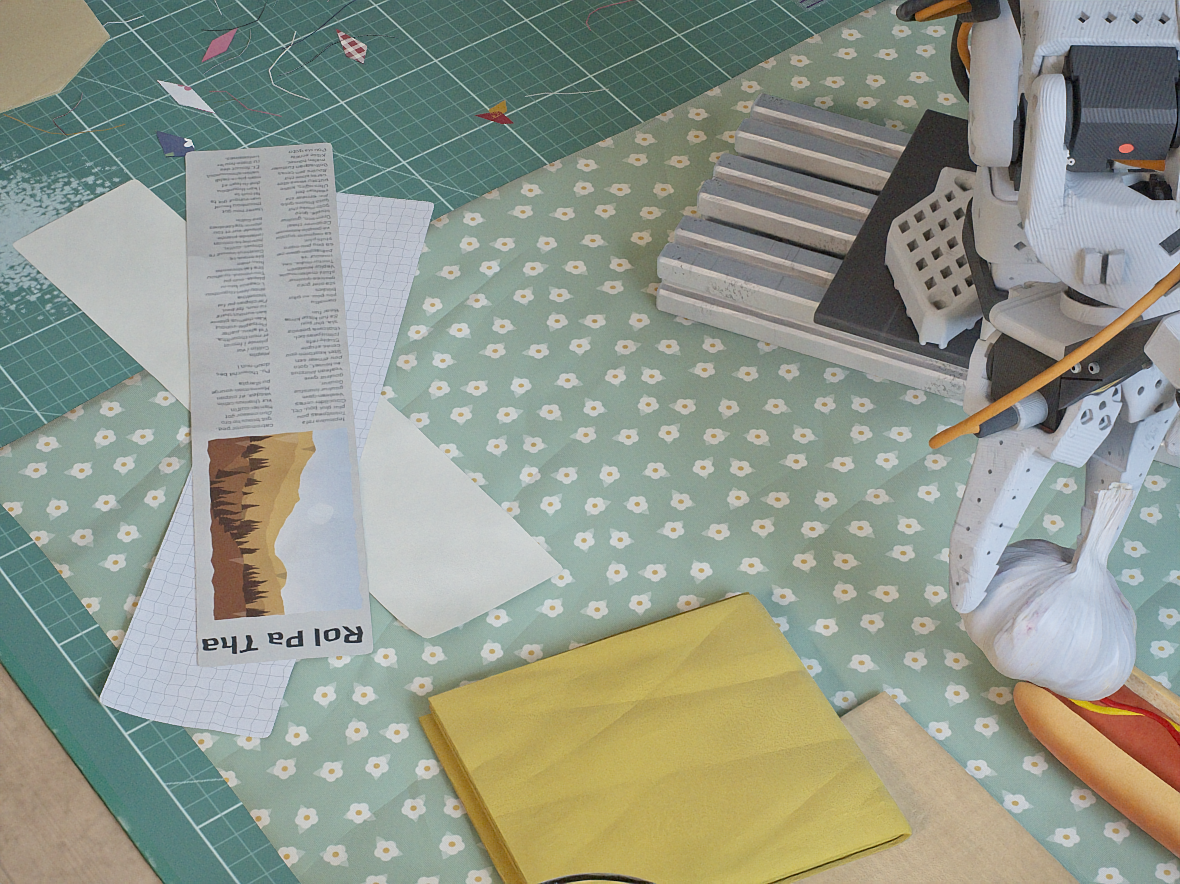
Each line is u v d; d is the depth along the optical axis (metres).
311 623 0.991
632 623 0.993
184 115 1.191
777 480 1.041
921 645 0.985
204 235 1.136
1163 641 0.987
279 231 1.138
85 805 0.941
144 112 1.193
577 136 1.181
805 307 1.067
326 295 1.111
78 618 0.995
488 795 0.922
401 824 0.932
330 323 1.099
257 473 1.042
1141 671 0.941
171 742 0.956
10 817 0.938
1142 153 0.827
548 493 1.037
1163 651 0.983
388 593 1.002
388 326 1.099
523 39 1.228
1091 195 0.831
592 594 1.002
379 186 1.159
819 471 1.045
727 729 0.938
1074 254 0.834
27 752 0.957
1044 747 0.954
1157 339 0.781
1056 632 0.871
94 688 0.973
